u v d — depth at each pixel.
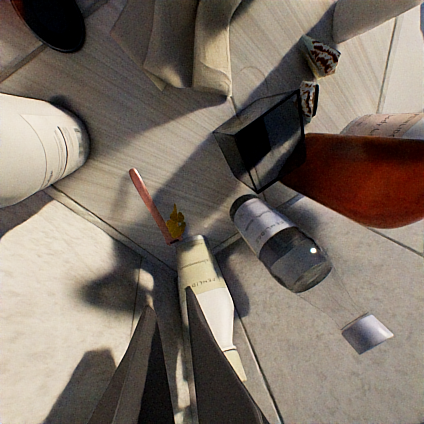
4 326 0.104
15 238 0.136
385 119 0.222
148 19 0.136
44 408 0.100
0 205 0.093
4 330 0.103
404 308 0.166
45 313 0.126
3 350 0.099
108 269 0.204
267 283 0.250
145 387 0.082
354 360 0.158
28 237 0.145
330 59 0.181
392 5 0.139
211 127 0.202
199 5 0.120
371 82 0.238
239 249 0.324
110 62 0.145
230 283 0.281
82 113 0.158
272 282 0.248
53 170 0.116
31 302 0.122
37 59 0.131
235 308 0.249
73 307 0.145
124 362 0.081
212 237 0.313
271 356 0.190
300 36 0.179
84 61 0.140
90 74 0.145
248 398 0.056
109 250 0.224
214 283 0.205
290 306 0.215
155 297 0.254
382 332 0.110
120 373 0.077
